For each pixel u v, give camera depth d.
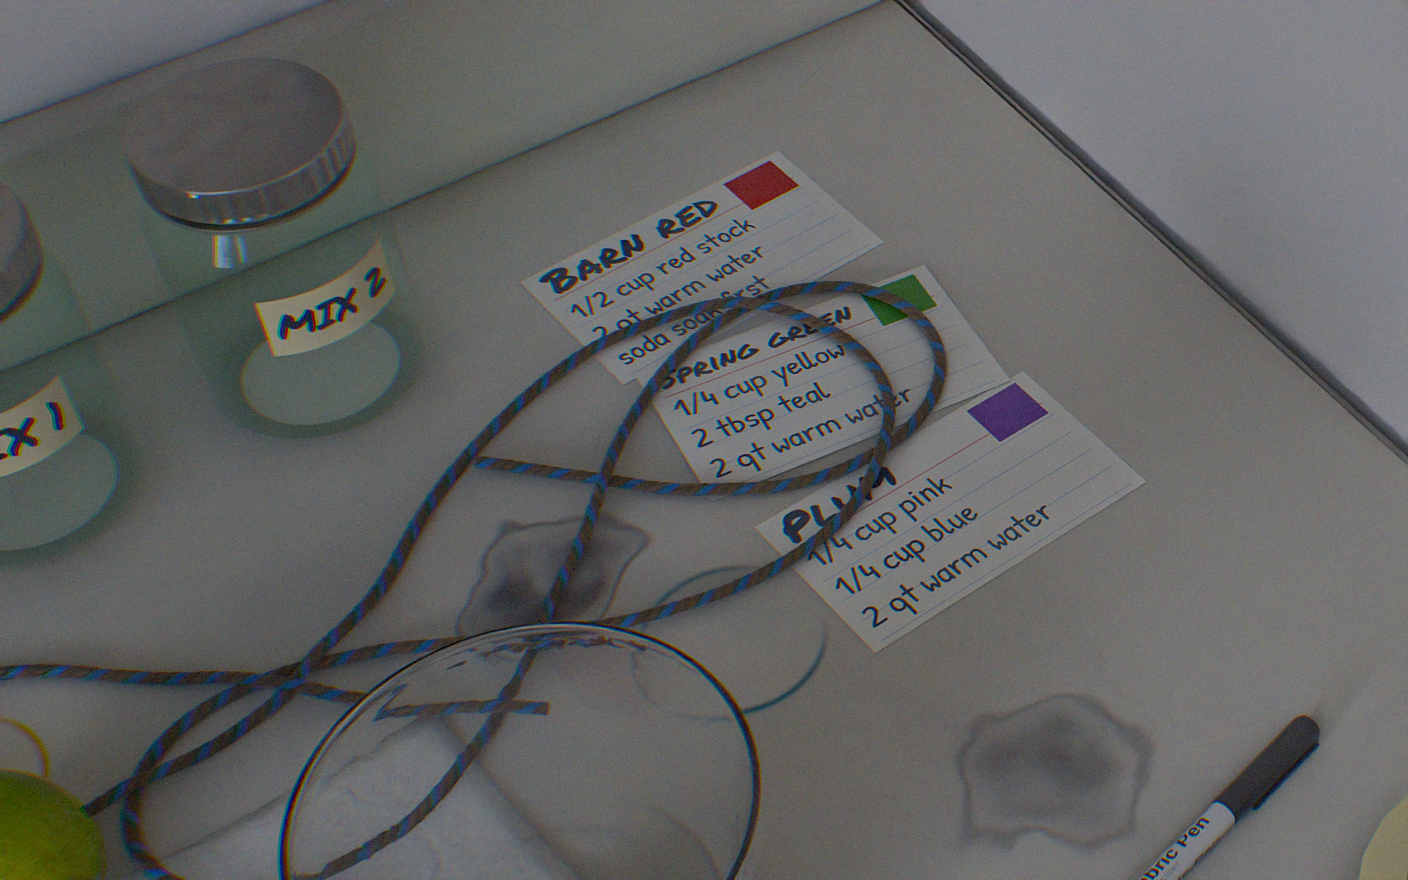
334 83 0.930
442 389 0.920
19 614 0.836
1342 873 0.789
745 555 0.870
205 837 0.777
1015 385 0.935
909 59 1.073
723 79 1.057
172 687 0.818
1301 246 0.926
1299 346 0.964
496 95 0.986
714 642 0.842
